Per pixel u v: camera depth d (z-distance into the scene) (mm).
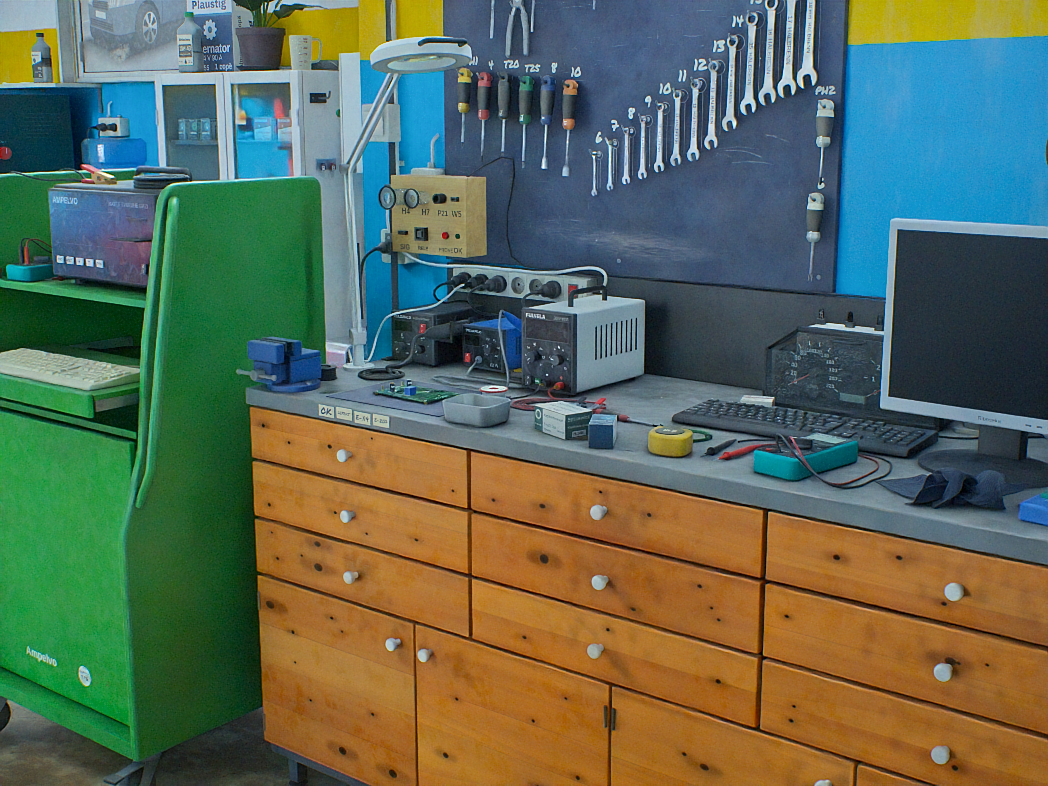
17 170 6117
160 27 5940
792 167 2625
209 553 2899
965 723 1911
